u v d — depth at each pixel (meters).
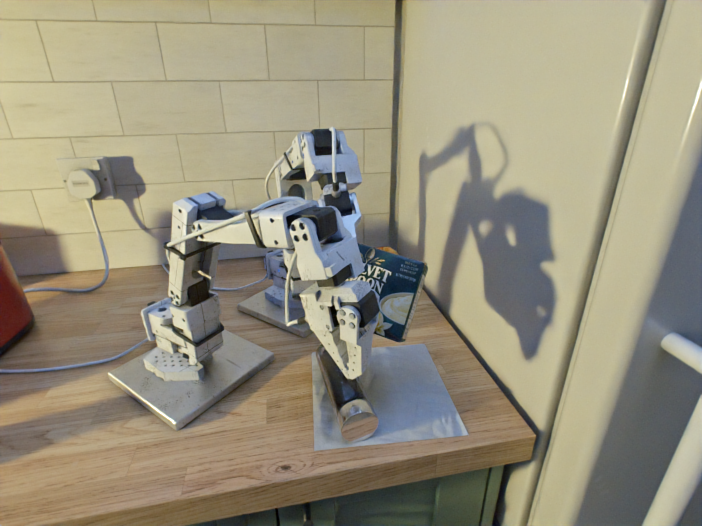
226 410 0.488
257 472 0.407
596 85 0.337
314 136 0.454
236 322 0.675
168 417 0.460
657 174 0.290
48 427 0.466
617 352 0.342
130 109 0.771
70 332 0.652
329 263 0.335
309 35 0.779
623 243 0.324
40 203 0.806
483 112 0.522
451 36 0.593
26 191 0.793
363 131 0.873
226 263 0.910
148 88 0.762
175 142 0.809
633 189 0.311
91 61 0.728
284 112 0.826
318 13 0.767
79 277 0.848
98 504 0.377
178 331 0.494
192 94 0.781
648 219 0.300
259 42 0.768
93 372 0.557
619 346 0.339
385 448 0.433
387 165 0.914
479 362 0.594
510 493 0.537
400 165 0.892
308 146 0.450
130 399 0.507
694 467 0.319
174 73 0.761
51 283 0.822
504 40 0.462
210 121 0.806
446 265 0.685
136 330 0.655
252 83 0.793
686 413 0.387
